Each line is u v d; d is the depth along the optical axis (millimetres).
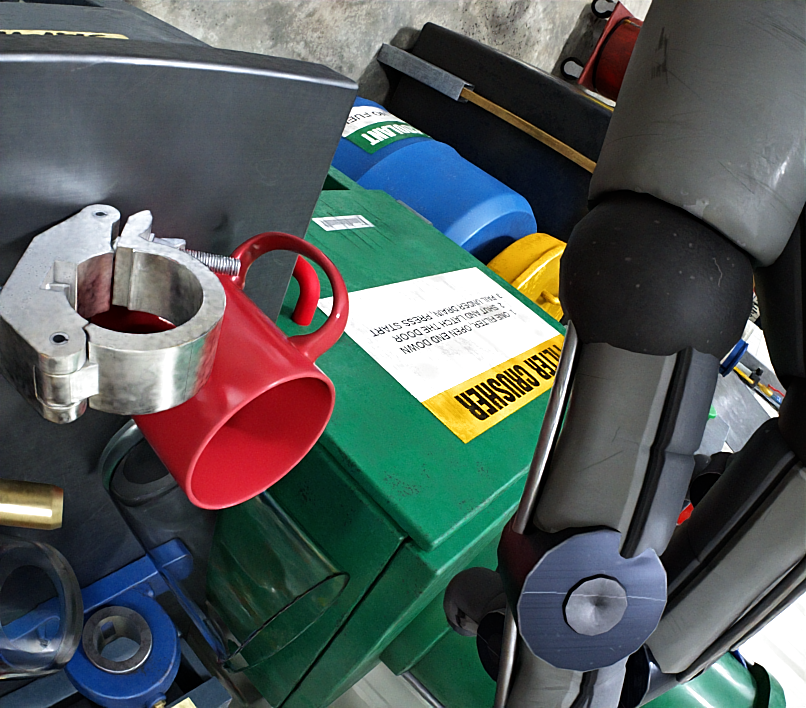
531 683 58
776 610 73
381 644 460
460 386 523
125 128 198
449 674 516
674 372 52
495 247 1047
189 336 172
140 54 183
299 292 542
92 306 199
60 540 332
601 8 1910
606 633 53
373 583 422
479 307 667
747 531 55
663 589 53
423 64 1348
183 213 249
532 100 1250
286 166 277
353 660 463
